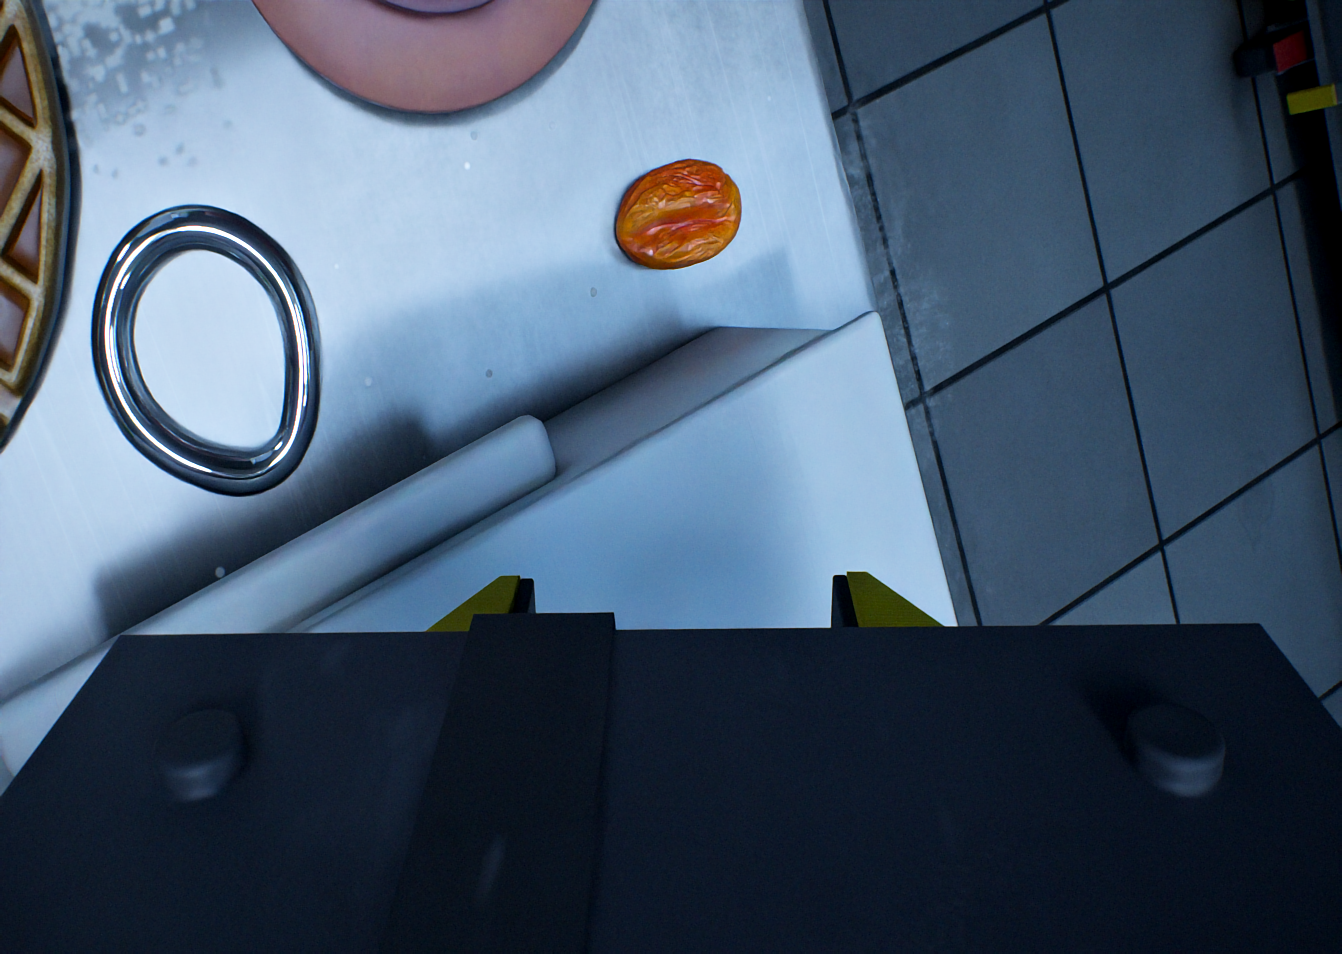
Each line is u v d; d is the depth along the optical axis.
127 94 0.299
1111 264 1.476
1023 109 1.414
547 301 0.339
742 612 0.268
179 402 0.310
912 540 0.281
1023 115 1.415
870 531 0.277
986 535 1.453
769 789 0.072
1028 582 1.480
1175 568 1.552
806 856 0.067
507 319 0.336
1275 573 1.609
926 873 0.066
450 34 0.294
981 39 1.389
